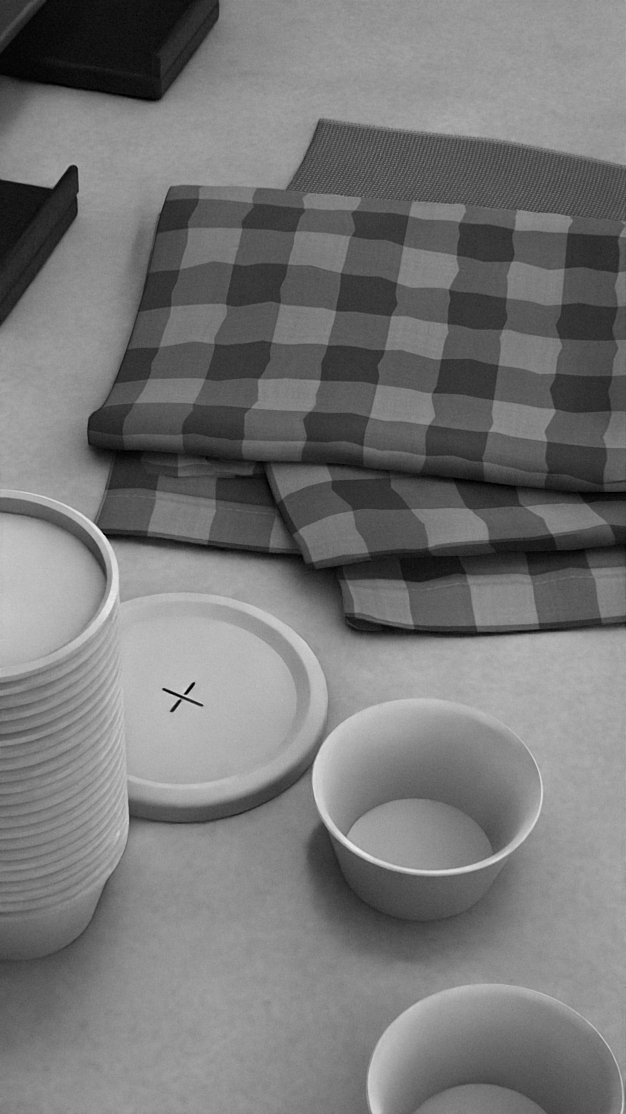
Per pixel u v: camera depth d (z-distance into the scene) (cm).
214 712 59.7
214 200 76.4
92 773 48.8
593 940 54.9
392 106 85.8
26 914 50.8
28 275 74.9
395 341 70.9
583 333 71.5
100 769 49.0
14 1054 51.5
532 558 65.0
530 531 64.4
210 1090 51.0
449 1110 50.7
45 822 48.7
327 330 71.2
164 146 82.8
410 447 66.1
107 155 82.2
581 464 65.9
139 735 59.0
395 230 75.0
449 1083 51.1
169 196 77.0
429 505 65.3
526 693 61.5
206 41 89.4
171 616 62.5
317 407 67.9
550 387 69.4
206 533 65.5
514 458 65.9
